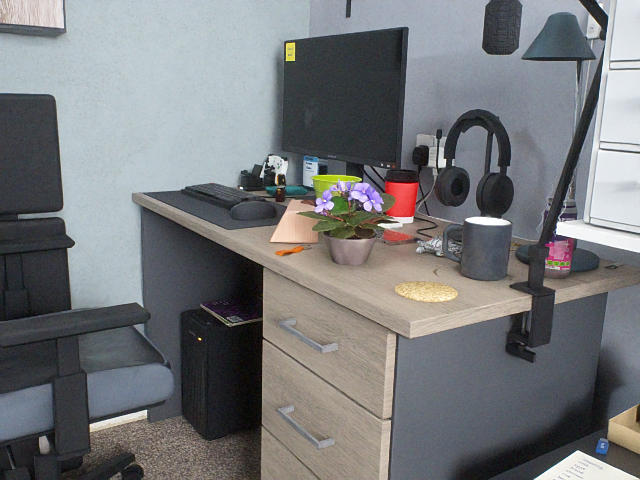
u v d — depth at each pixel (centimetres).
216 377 185.1
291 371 114.9
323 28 201.8
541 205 138.1
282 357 117.3
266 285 120.0
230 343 185.6
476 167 152.9
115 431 193.8
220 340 183.4
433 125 164.0
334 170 204.2
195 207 161.9
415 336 84.7
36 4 149.7
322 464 108.7
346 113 161.6
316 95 172.6
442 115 160.9
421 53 165.2
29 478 109.7
